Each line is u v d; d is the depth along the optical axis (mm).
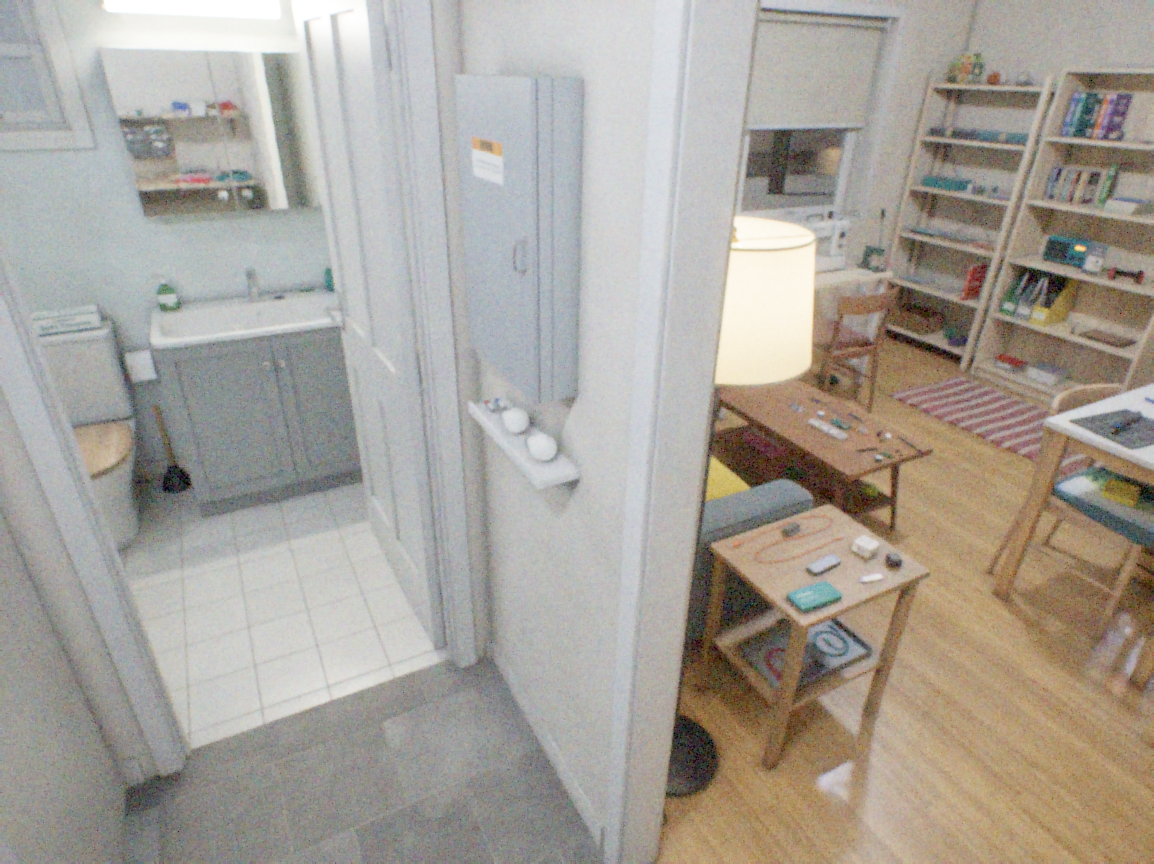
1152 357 3913
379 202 1746
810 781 1983
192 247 3006
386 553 2809
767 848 1808
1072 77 3900
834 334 3761
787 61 4128
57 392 1481
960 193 4579
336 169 2135
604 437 1300
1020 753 2077
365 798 1912
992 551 2965
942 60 4571
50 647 1589
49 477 1494
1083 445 2325
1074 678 2342
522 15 1241
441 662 2355
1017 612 2628
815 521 2123
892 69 4395
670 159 931
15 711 1320
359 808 1886
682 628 1401
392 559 2720
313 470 3170
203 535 2961
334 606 2588
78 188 2734
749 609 2310
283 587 2676
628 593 1318
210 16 2700
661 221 976
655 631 1353
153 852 1768
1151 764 2050
